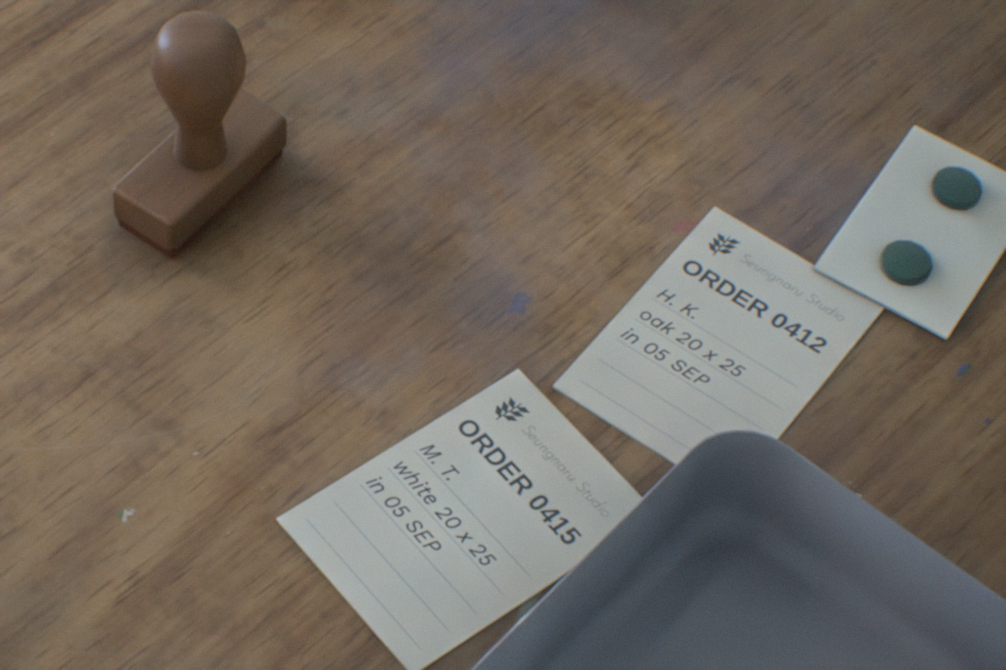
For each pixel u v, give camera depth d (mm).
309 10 806
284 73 790
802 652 678
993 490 711
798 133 784
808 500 680
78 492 700
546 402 722
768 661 676
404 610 681
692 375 729
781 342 737
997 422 724
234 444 711
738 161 776
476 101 786
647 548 683
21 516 695
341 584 685
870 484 710
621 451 714
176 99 711
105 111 779
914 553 662
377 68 793
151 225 738
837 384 730
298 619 679
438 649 675
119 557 688
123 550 690
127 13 803
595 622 677
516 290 745
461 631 678
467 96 787
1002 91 798
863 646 680
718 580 690
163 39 707
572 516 700
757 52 803
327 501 700
